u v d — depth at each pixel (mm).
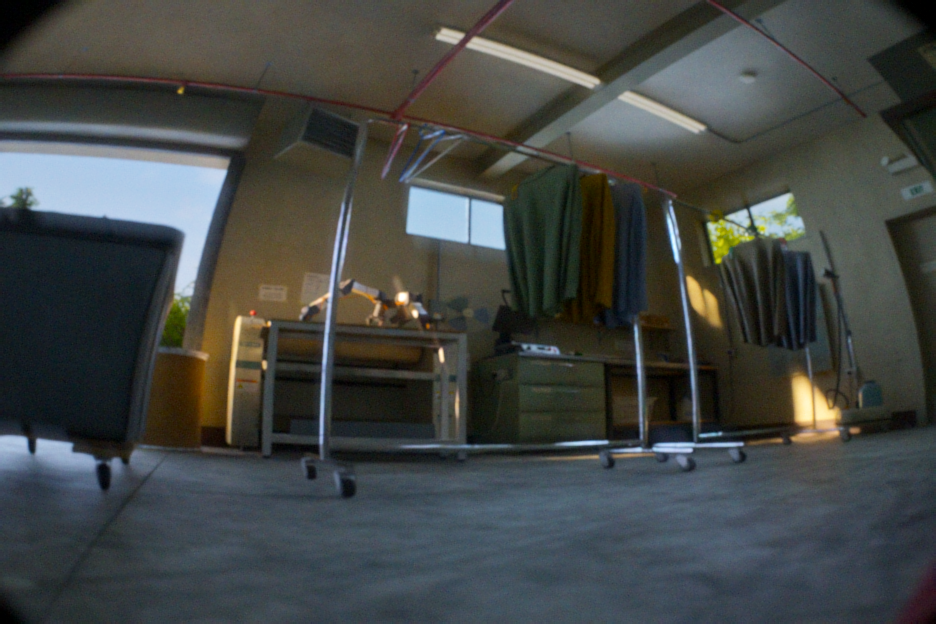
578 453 3355
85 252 825
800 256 2659
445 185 4461
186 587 361
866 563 361
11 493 575
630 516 857
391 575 492
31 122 2478
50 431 734
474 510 992
